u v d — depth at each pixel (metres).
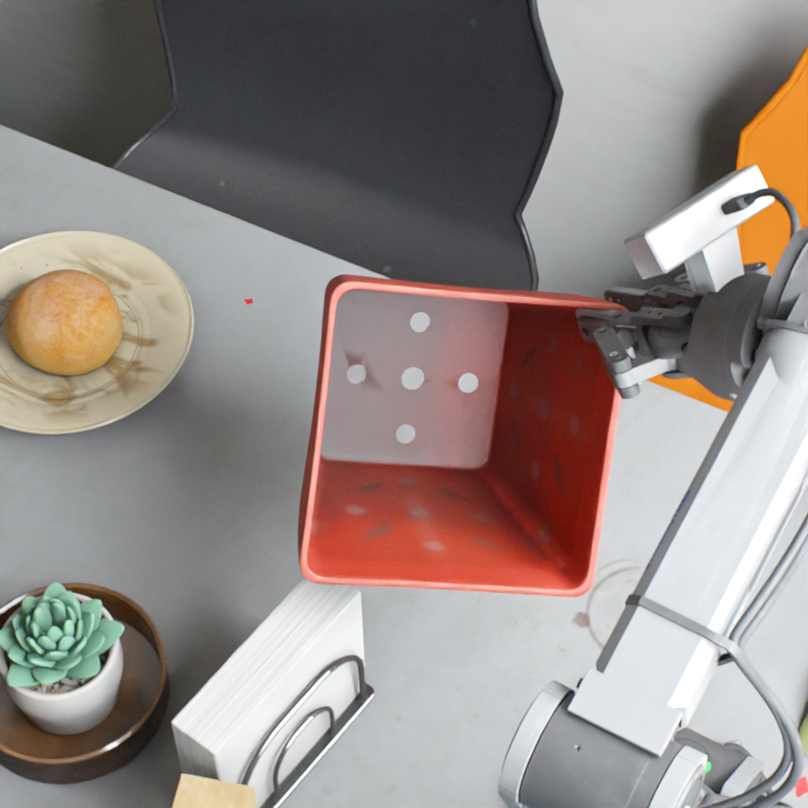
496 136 2.036
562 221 2.362
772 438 1.055
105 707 1.454
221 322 1.689
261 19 2.070
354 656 1.423
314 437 1.311
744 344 1.187
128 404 1.619
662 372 1.246
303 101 2.120
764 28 2.011
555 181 2.318
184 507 1.585
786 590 1.536
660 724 1.001
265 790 1.428
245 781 1.372
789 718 1.034
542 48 1.924
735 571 1.028
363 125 2.111
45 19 2.545
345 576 1.334
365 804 1.440
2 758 1.446
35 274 1.707
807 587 1.537
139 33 2.478
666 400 1.638
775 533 1.043
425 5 1.982
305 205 2.145
